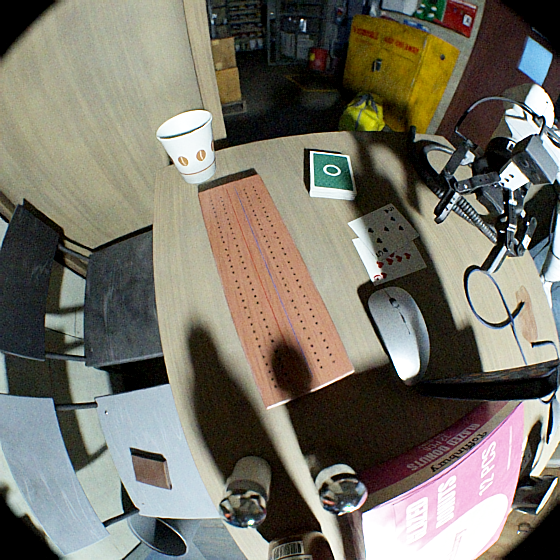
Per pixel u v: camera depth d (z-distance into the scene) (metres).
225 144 0.484
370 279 0.239
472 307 0.220
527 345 0.195
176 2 0.132
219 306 0.226
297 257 0.229
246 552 0.106
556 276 0.267
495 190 0.149
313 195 0.284
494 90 0.708
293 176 0.302
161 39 0.201
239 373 0.200
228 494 0.096
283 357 0.190
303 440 0.174
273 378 0.182
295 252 0.231
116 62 0.197
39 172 0.283
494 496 0.063
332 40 1.892
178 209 0.278
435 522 0.071
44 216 0.398
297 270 0.223
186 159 0.247
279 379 0.182
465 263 0.251
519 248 0.141
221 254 0.230
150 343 0.487
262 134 1.537
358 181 0.302
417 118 1.444
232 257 0.228
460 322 0.217
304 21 1.774
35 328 0.300
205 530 0.525
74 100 0.210
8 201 0.251
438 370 0.196
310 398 0.191
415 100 1.249
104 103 0.266
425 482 0.096
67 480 0.159
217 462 0.161
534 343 0.194
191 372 0.198
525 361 0.182
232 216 0.249
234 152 0.327
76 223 0.502
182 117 0.242
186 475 0.356
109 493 0.312
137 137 0.388
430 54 0.788
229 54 1.170
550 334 0.195
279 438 0.174
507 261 0.256
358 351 0.208
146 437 0.388
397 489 0.104
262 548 0.111
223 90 1.466
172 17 0.163
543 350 0.186
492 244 0.268
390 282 0.238
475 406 0.172
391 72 1.200
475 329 0.213
